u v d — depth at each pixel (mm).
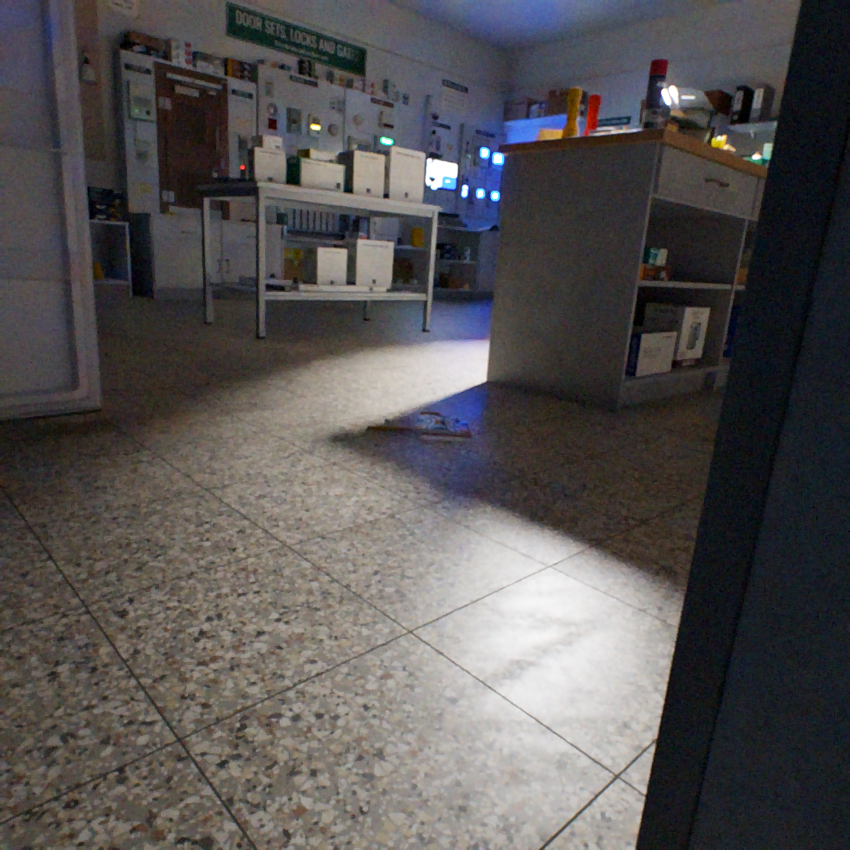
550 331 2267
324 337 3453
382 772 589
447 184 7302
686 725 217
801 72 167
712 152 2082
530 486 1370
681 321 2431
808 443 178
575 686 728
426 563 995
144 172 5029
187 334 3220
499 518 1188
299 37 5800
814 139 167
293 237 5602
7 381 1399
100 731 615
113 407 1768
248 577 917
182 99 5092
